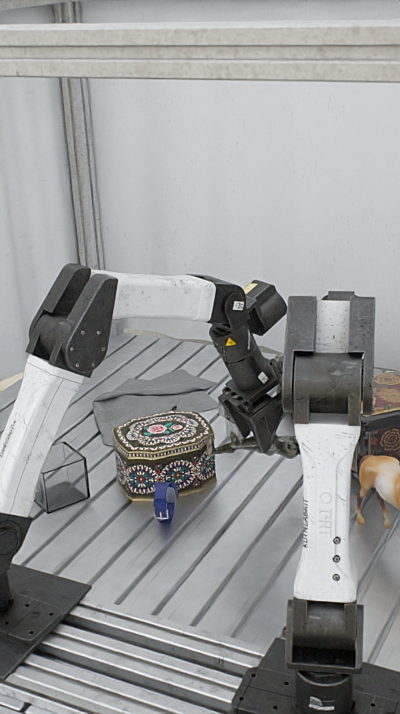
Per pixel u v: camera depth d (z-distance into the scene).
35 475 1.229
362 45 0.684
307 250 2.001
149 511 1.557
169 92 2.011
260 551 1.440
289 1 1.828
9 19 1.907
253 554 1.434
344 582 1.000
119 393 1.926
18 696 1.175
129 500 1.595
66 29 0.785
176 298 1.302
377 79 0.688
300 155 1.927
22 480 1.216
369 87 1.829
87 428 1.837
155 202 2.140
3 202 1.957
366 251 1.956
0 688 1.185
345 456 0.970
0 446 1.226
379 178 1.885
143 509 1.563
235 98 1.950
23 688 1.173
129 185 2.151
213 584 1.372
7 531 1.203
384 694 1.093
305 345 0.972
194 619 1.305
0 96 1.916
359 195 1.921
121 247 2.220
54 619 1.229
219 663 1.176
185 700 1.141
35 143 2.031
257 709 1.068
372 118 1.849
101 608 1.271
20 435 1.204
